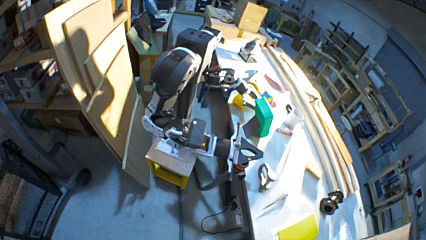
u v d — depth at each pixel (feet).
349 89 5.985
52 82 2.452
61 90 2.577
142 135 3.842
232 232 3.838
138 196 3.793
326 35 18.829
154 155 3.134
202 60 1.514
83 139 4.135
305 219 1.608
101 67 1.803
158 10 6.547
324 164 2.365
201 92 5.914
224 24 4.277
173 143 3.154
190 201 4.139
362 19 11.237
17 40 0.922
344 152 2.448
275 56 4.285
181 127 1.483
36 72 1.900
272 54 4.404
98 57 1.664
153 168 3.606
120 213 3.332
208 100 6.678
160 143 3.300
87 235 2.542
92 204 3.149
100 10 1.412
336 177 2.151
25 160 1.699
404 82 7.184
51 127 3.602
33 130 3.320
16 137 1.107
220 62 3.416
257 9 3.782
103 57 1.811
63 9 0.730
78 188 3.216
